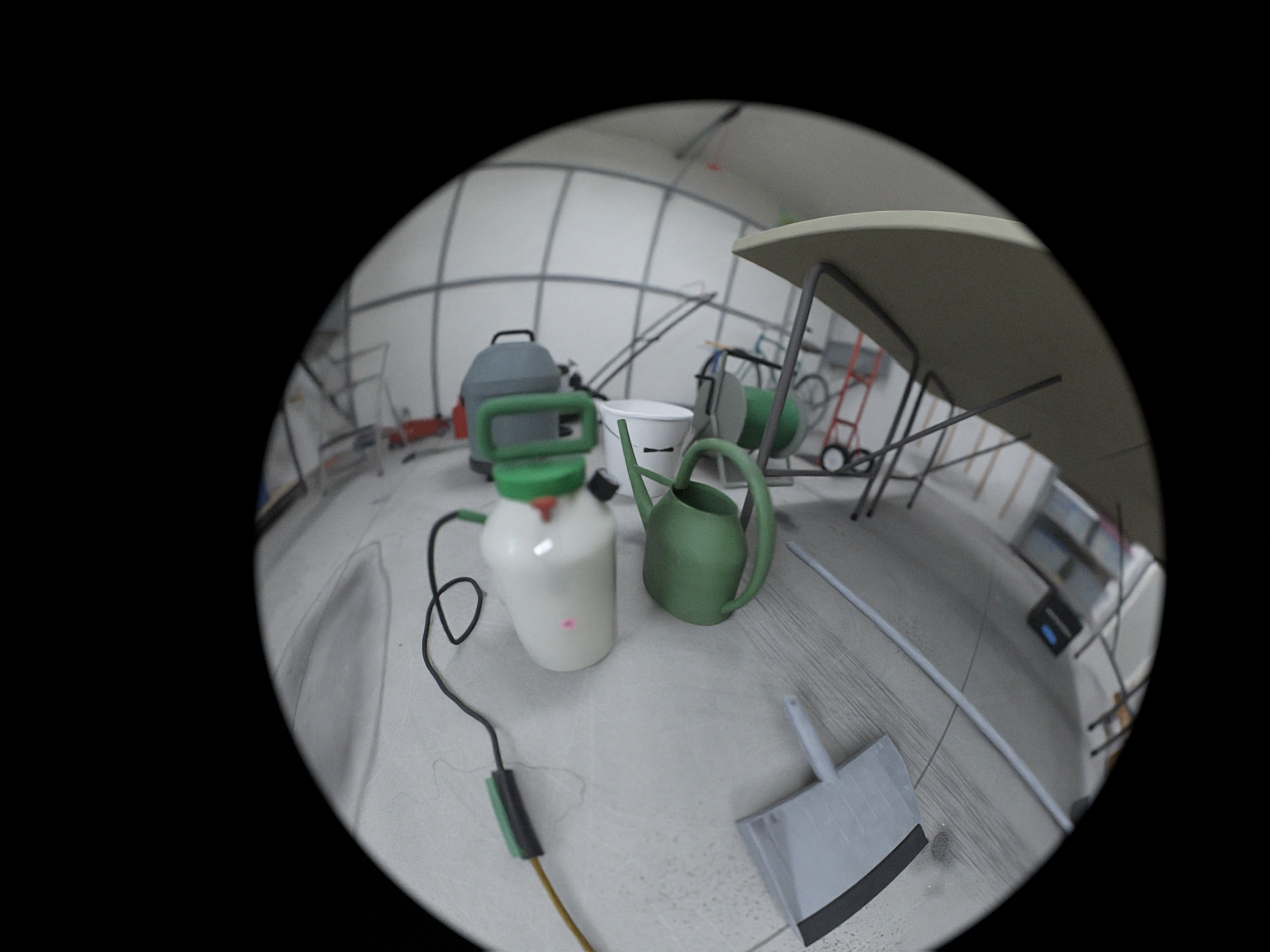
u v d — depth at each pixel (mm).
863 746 332
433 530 206
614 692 351
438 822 122
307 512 334
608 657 393
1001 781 232
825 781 251
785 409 991
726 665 425
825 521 956
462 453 908
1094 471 322
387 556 391
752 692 393
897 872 156
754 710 369
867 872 165
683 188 958
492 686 299
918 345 559
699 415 1054
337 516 401
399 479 655
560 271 1148
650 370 2058
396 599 329
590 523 271
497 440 635
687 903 143
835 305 546
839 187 785
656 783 264
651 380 2123
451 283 735
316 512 361
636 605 489
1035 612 684
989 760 278
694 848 204
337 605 237
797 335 409
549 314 1344
